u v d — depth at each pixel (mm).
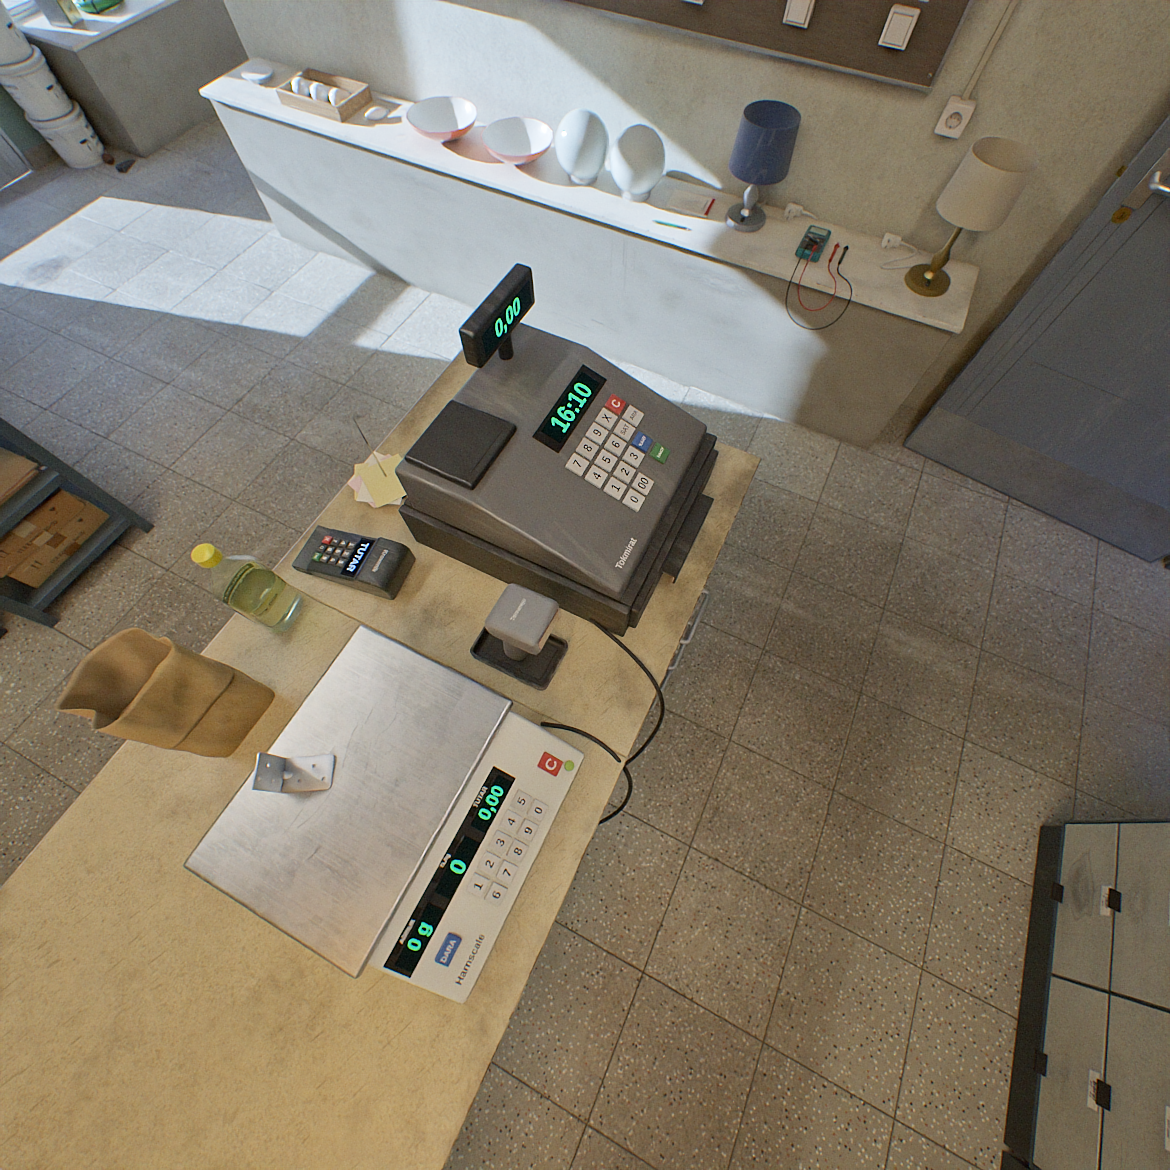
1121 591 1909
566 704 787
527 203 1938
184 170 2938
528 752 692
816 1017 1366
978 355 1748
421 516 806
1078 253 1421
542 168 1949
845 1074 1318
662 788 1598
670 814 1567
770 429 2207
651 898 1474
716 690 1730
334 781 638
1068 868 1393
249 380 2278
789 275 1714
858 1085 1310
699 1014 1365
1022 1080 1288
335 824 618
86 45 2581
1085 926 1282
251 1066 604
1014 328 1633
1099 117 1370
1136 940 1159
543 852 702
